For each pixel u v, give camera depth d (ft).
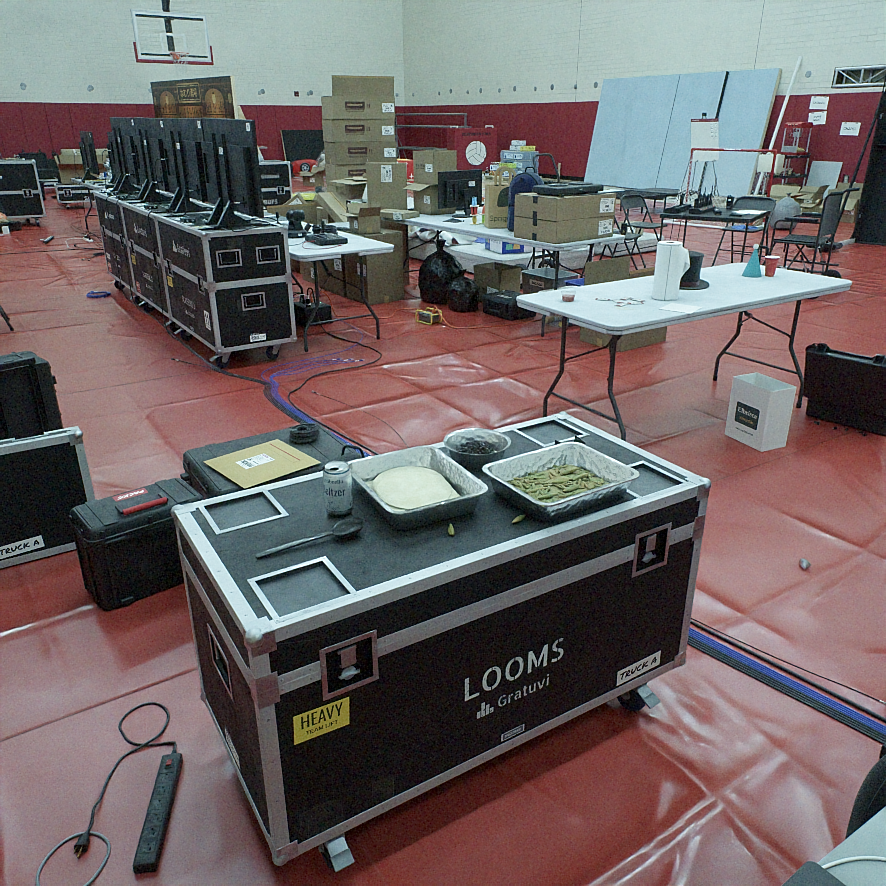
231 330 16.751
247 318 16.864
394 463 6.544
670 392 15.720
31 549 9.760
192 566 5.852
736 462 12.534
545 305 12.425
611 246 30.593
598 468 6.497
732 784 6.517
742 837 6.046
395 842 6.003
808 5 47.412
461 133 70.230
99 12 69.465
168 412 14.748
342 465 5.856
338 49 81.939
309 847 5.399
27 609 8.865
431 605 5.249
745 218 23.395
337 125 31.066
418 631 5.259
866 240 33.634
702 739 6.981
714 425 14.034
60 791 6.483
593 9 61.650
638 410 14.765
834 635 8.372
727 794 6.422
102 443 13.355
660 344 19.028
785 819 6.200
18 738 7.037
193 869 5.806
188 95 62.633
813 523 10.658
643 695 7.098
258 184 15.441
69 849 5.976
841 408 13.918
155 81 73.598
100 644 8.268
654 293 12.786
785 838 6.040
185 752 6.860
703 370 17.068
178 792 6.459
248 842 6.013
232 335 16.800
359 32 82.566
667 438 13.476
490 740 6.079
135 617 8.707
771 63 50.137
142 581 8.956
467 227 21.226
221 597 5.070
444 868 5.797
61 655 8.106
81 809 6.314
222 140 16.025
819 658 8.019
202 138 17.639
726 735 7.026
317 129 83.283
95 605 8.927
